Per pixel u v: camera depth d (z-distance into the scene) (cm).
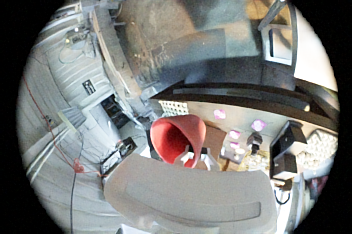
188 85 91.4
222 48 62.9
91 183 57.0
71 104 109.5
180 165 9.0
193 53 87.6
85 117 147.0
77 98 122.8
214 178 6.4
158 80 168.2
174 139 19.4
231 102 37.8
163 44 100.2
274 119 21.8
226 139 52.7
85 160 80.4
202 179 6.5
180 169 7.8
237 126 40.0
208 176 6.7
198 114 56.0
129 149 129.7
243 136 40.6
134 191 5.3
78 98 125.3
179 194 5.3
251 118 31.2
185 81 128.5
